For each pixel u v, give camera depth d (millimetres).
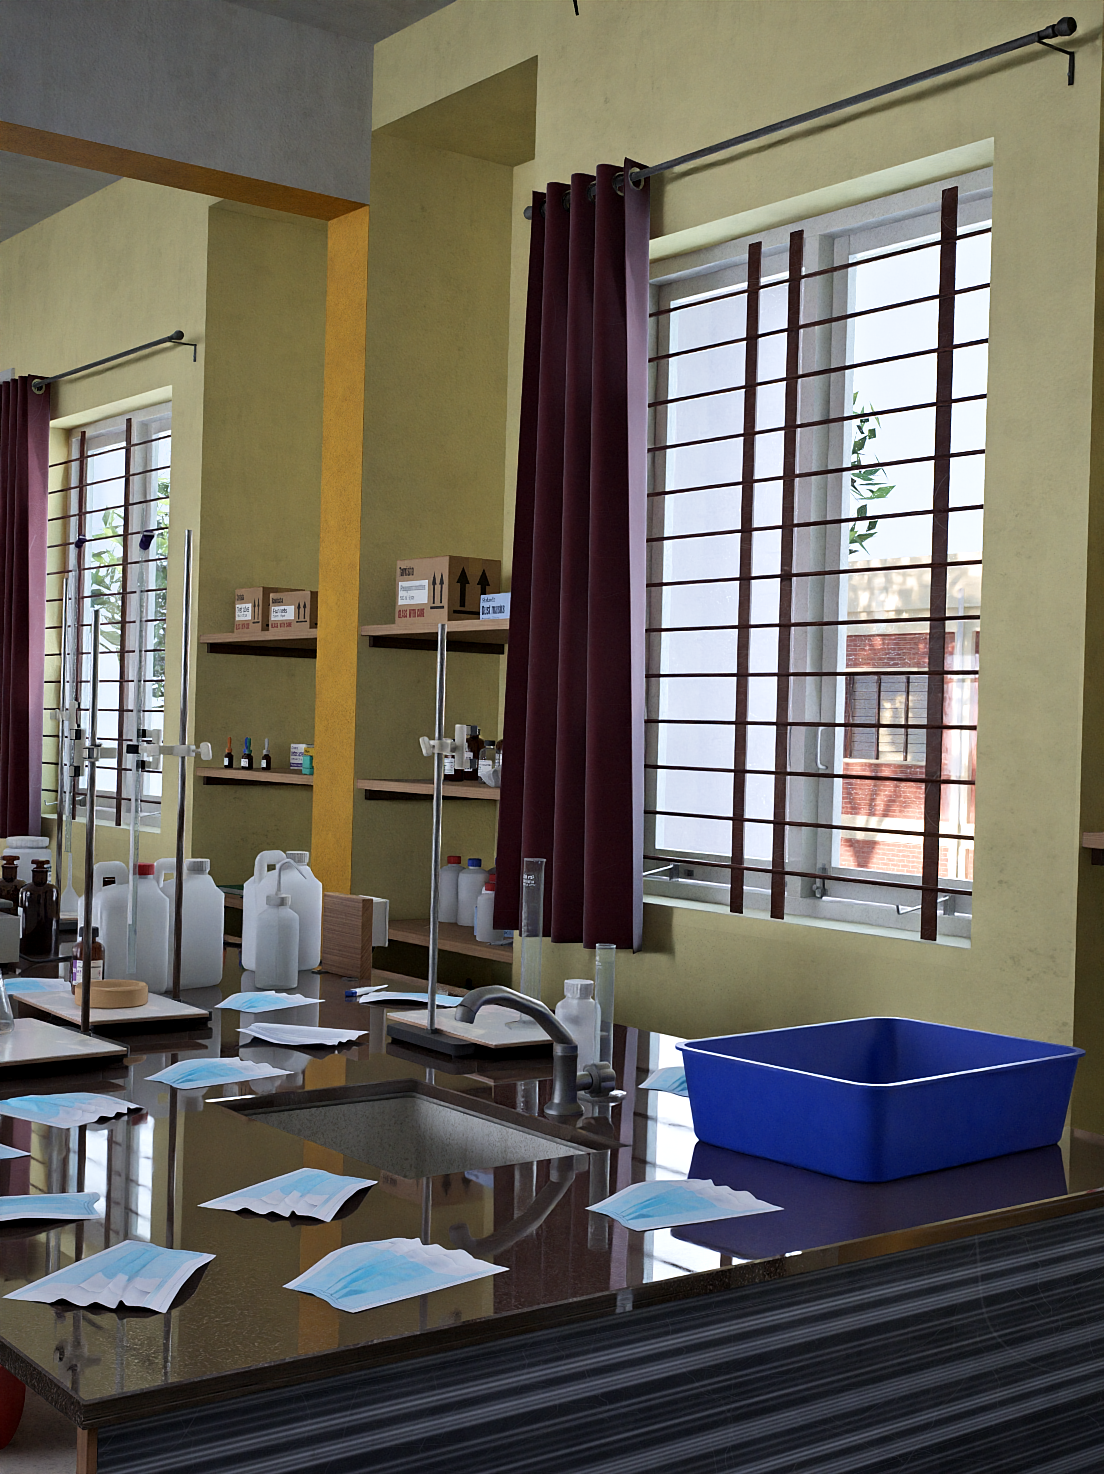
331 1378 1408
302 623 6256
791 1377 1708
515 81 5280
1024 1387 1915
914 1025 2361
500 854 4913
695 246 4712
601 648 4570
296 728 6912
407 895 5896
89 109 5196
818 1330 1729
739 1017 4349
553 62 5005
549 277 4747
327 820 5888
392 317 5817
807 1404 1722
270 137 5543
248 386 6761
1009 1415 1902
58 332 7742
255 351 6775
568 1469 1551
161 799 6865
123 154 5309
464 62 5350
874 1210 1837
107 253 7354
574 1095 2267
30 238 8013
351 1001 3125
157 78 5318
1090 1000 3625
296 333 6877
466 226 5980
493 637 5656
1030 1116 2110
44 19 5111
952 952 3838
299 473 6897
